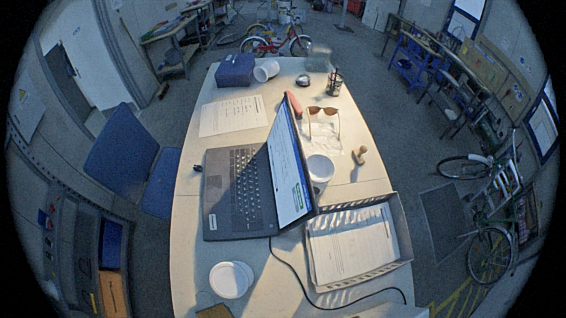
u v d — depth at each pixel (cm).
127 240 90.6
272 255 44.5
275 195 50.3
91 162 44.8
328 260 43.1
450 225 110.6
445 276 81.3
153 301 72.9
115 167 60.0
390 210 51.5
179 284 36.2
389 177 142.8
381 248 44.1
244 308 34.7
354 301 35.6
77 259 40.5
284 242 46.8
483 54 82.9
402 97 216.1
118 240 83.4
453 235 103.8
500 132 129.9
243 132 68.8
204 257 42.5
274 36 276.0
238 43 287.8
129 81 146.8
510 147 101.5
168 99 195.5
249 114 74.3
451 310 53.8
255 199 52.3
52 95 35.8
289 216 39.7
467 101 119.3
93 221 62.6
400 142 166.7
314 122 73.0
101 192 99.5
